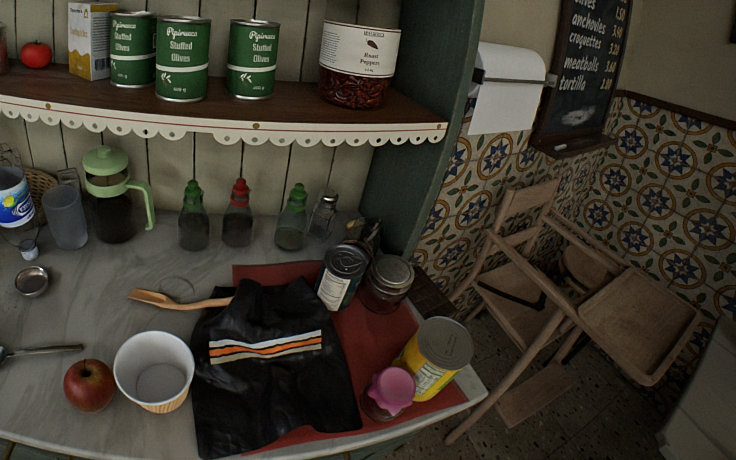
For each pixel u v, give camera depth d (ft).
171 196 1.828
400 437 0.698
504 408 1.177
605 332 0.819
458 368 0.581
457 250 2.457
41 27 1.519
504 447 1.158
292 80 1.746
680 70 1.702
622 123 2.448
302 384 0.760
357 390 0.732
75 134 1.674
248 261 1.494
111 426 0.511
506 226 2.521
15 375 0.559
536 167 2.372
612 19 2.049
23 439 0.376
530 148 2.283
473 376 0.689
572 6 1.881
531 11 1.953
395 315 1.100
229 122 1.102
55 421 0.465
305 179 1.901
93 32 1.293
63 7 1.514
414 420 0.571
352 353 0.913
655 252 1.567
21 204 1.069
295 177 1.889
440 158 1.246
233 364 0.826
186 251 1.511
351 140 1.175
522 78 1.510
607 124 2.520
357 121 1.183
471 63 1.157
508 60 1.500
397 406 0.555
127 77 1.284
